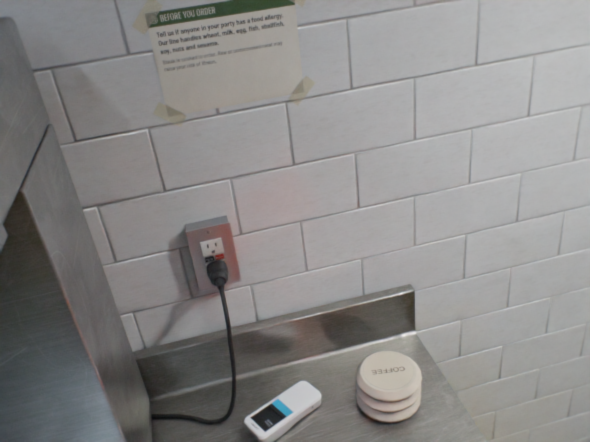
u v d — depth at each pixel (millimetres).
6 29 581
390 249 985
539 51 866
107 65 730
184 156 814
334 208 917
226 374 992
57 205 628
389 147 886
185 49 741
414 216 965
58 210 628
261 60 772
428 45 819
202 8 722
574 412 1359
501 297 1109
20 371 617
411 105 859
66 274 603
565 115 934
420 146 898
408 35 804
